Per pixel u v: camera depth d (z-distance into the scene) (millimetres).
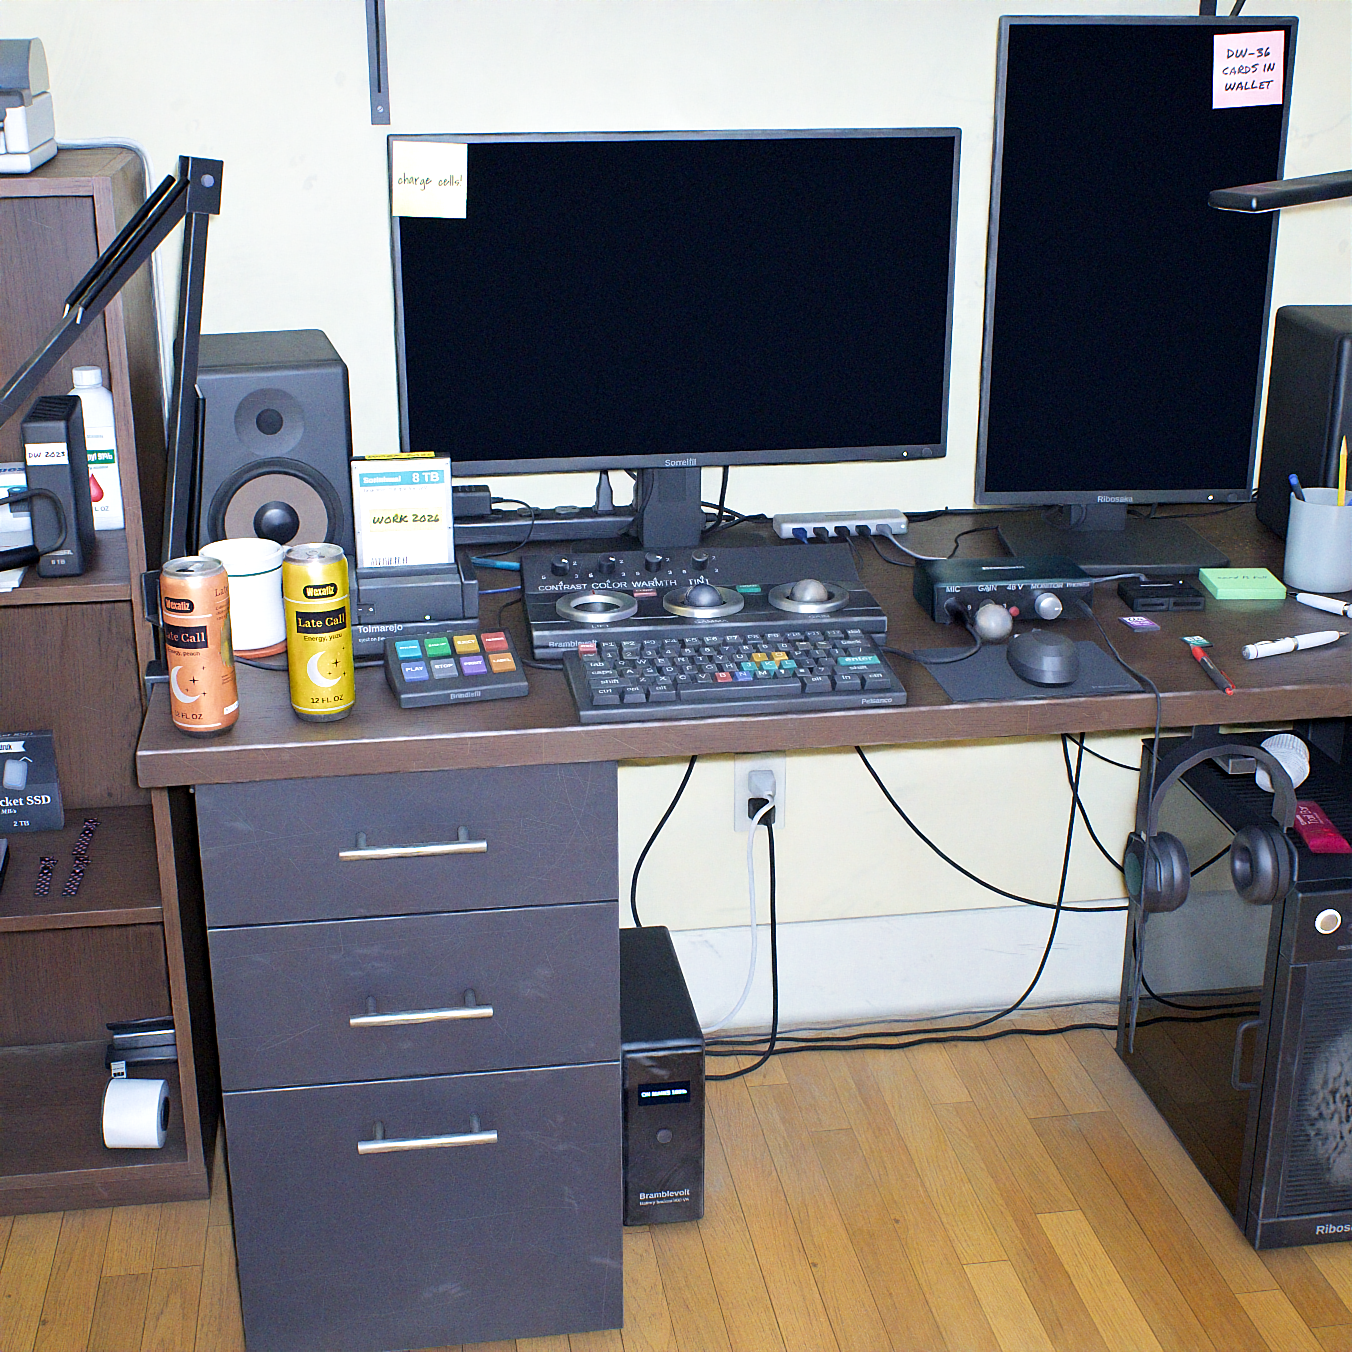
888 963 2746
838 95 2353
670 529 2288
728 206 2108
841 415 2206
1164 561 2237
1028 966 2782
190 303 1833
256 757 1761
